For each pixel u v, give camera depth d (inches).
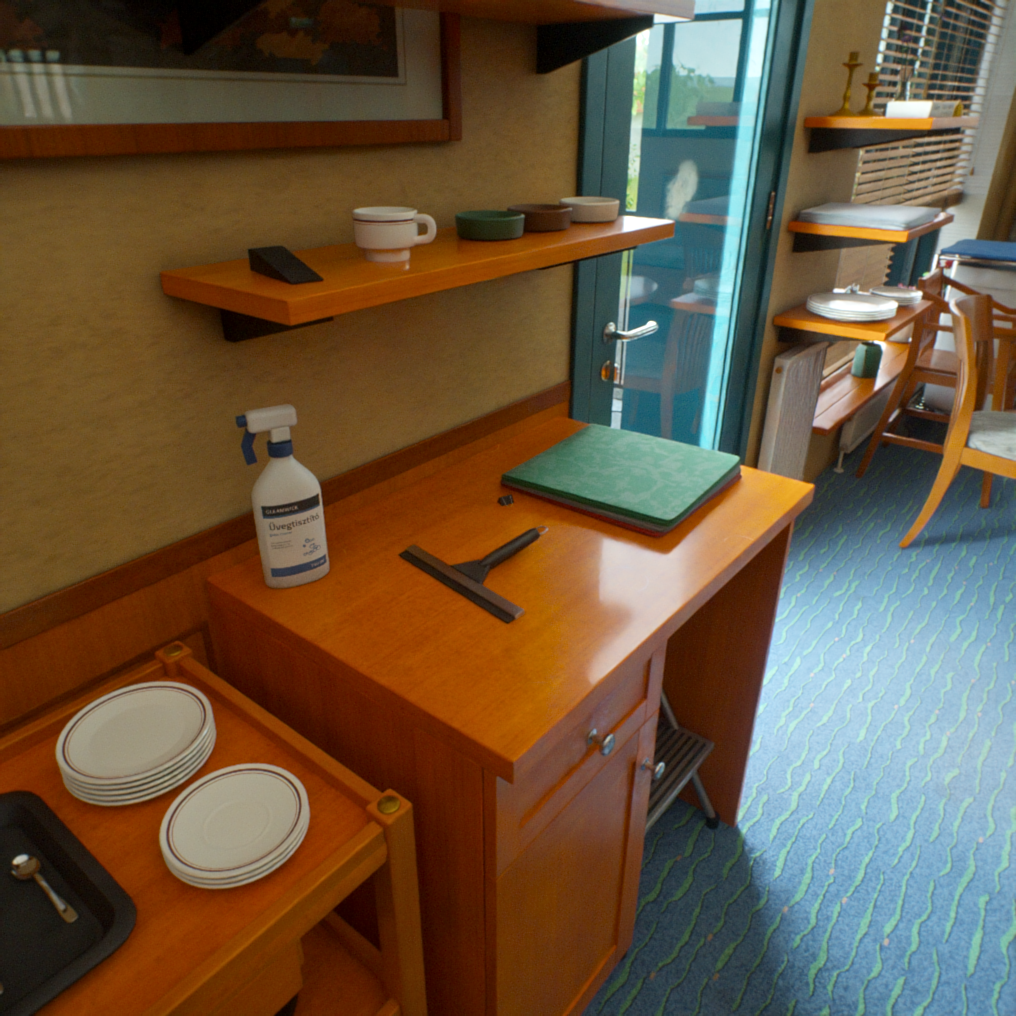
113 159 35.89
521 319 62.68
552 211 50.65
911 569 115.34
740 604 64.67
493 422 63.22
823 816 75.10
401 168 48.93
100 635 42.03
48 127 32.57
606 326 72.28
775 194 92.96
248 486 46.86
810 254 108.72
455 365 58.13
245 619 44.70
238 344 43.61
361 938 41.65
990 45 180.05
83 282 36.40
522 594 44.72
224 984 28.08
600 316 71.45
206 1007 27.69
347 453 52.29
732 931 64.60
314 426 49.45
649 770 50.28
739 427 106.39
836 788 78.19
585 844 45.92
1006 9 174.27
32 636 39.08
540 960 45.66
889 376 153.39
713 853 71.35
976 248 145.49
